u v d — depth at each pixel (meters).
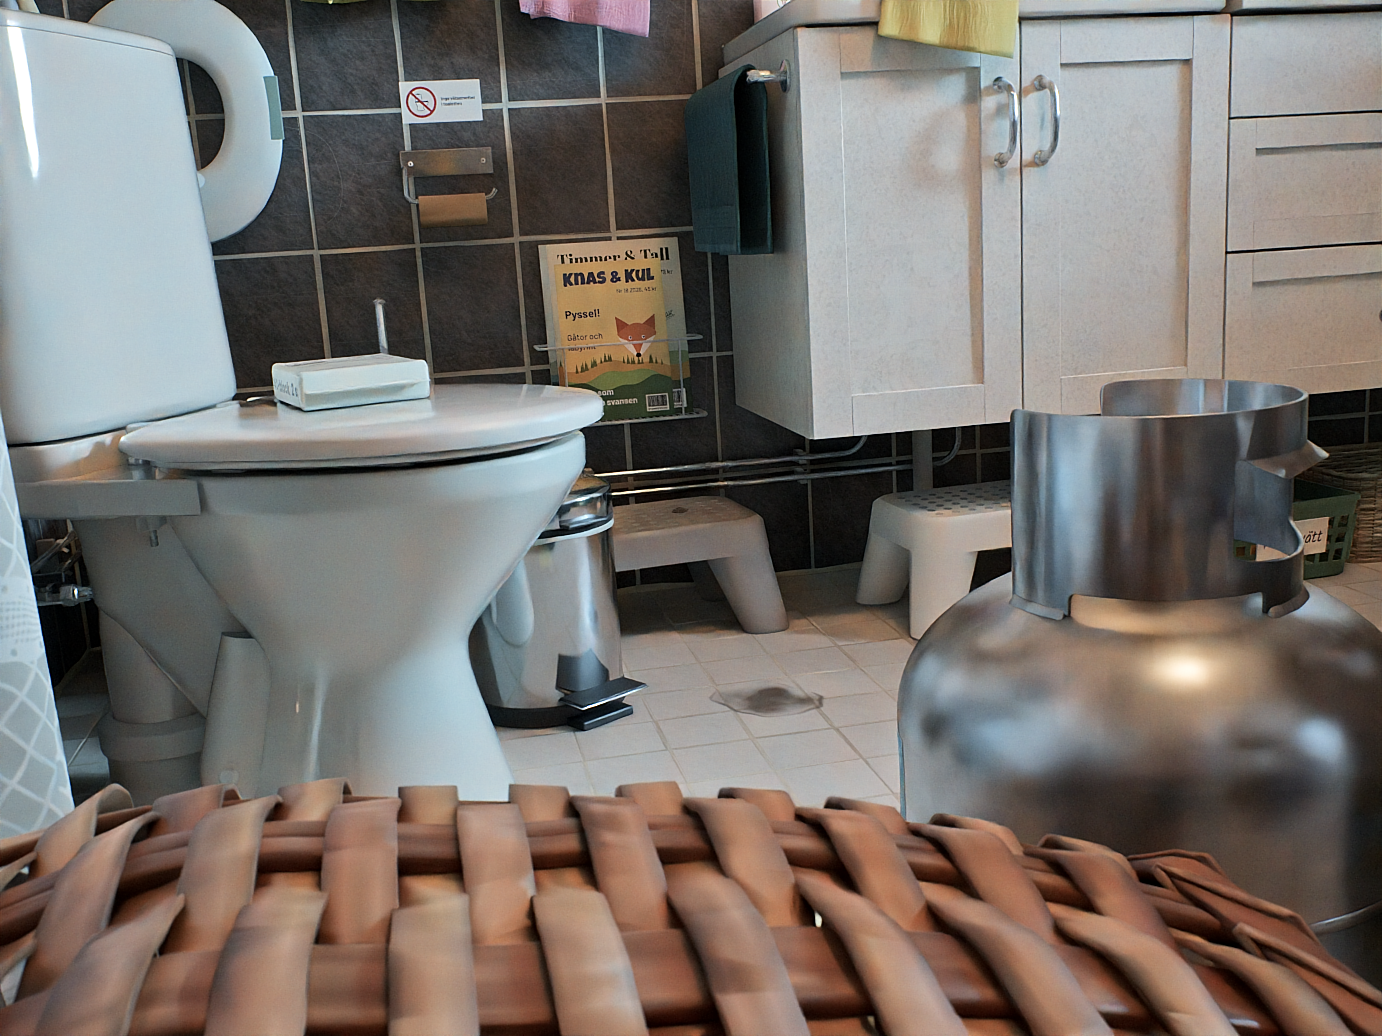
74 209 1.286
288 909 0.367
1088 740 0.733
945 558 1.892
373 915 0.380
